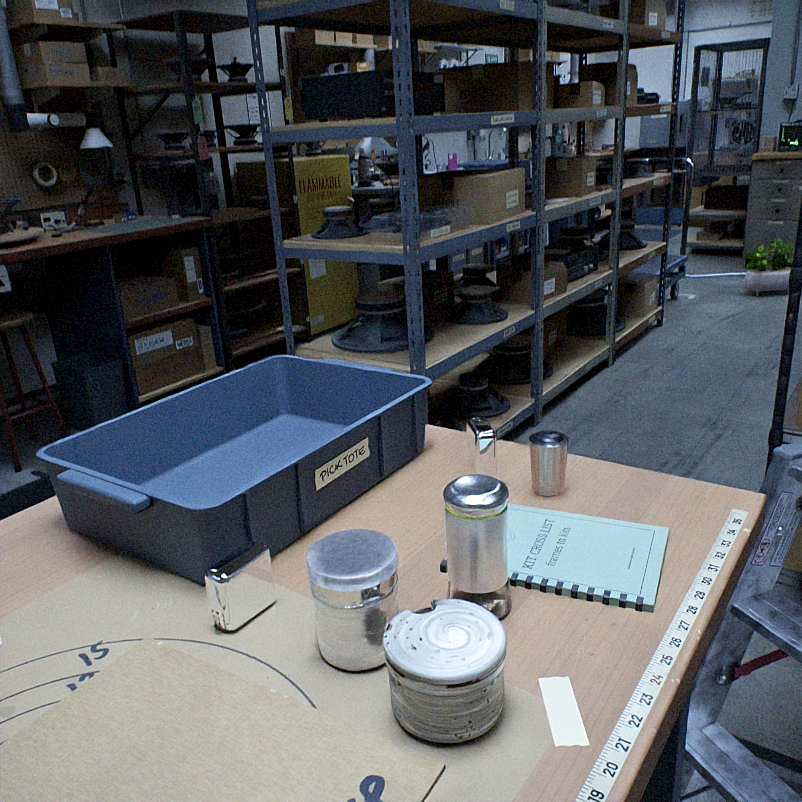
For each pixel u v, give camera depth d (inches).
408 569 29.05
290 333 105.84
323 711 22.21
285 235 181.06
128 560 30.90
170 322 147.57
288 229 179.85
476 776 19.68
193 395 39.26
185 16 142.27
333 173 186.19
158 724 21.88
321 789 19.38
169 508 27.74
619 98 140.60
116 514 30.32
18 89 131.96
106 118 154.45
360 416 41.79
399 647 20.73
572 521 31.11
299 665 24.19
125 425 35.98
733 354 158.33
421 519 32.66
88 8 147.59
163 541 29.00
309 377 43.24
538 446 32.99
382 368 40.84
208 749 20.88
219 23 153.73
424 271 126.67
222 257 159.04
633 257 159.11
